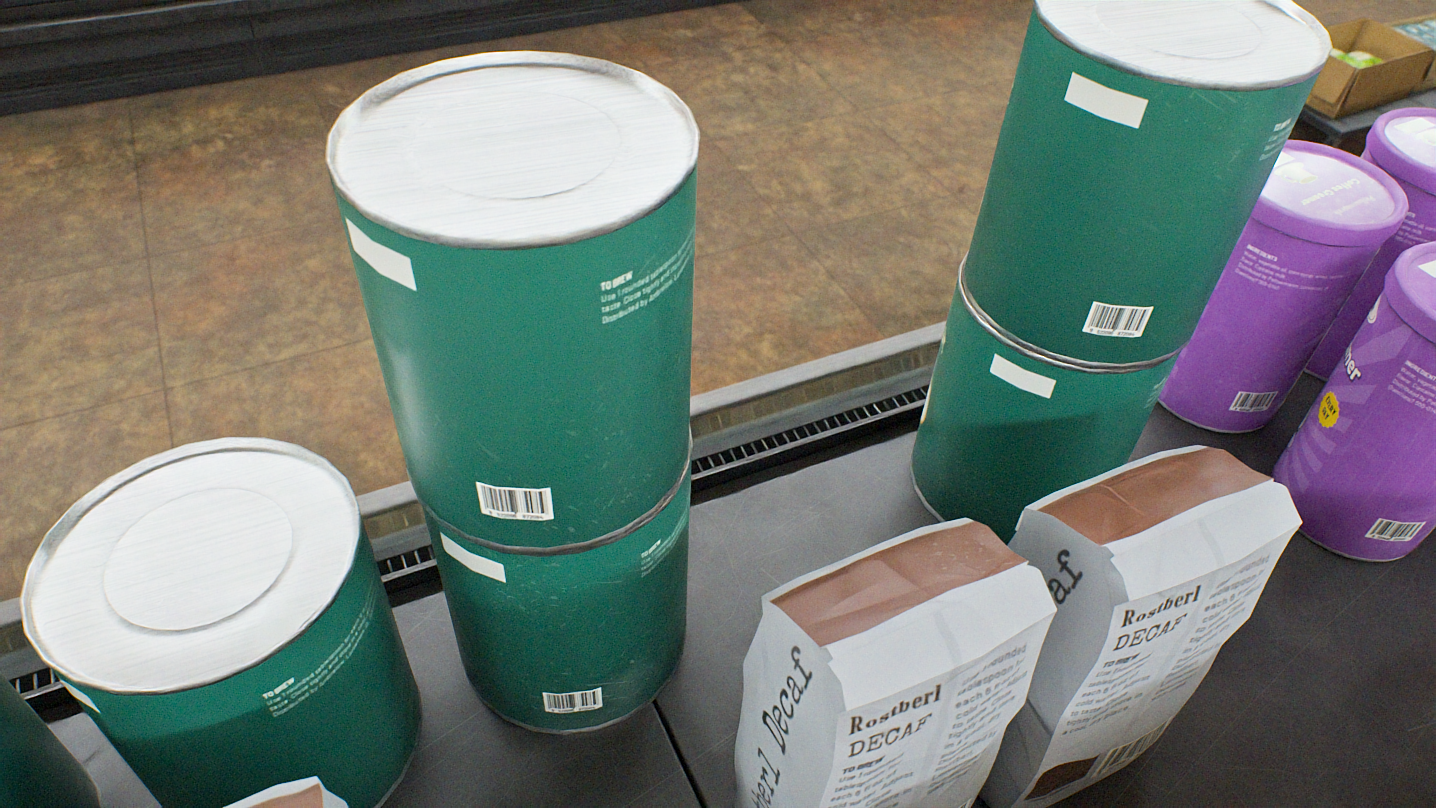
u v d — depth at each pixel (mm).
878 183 3418
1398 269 564
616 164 351
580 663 490
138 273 2897
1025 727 457
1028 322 521
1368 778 538
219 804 439
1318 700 570
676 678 562
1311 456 635
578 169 347
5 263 2902
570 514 408
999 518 616
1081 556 393
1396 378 565
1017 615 364
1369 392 584
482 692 538
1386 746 552
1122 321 500
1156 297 490
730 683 561
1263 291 639
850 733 351
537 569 433
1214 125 424
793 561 623
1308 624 607
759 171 3439
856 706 338
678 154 357
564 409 366
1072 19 455
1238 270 643
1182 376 712
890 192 3382
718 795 516
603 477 400
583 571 439
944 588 365
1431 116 703
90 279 2868
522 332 337
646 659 518
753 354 2765
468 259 316
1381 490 602
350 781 472
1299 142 663
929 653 350
